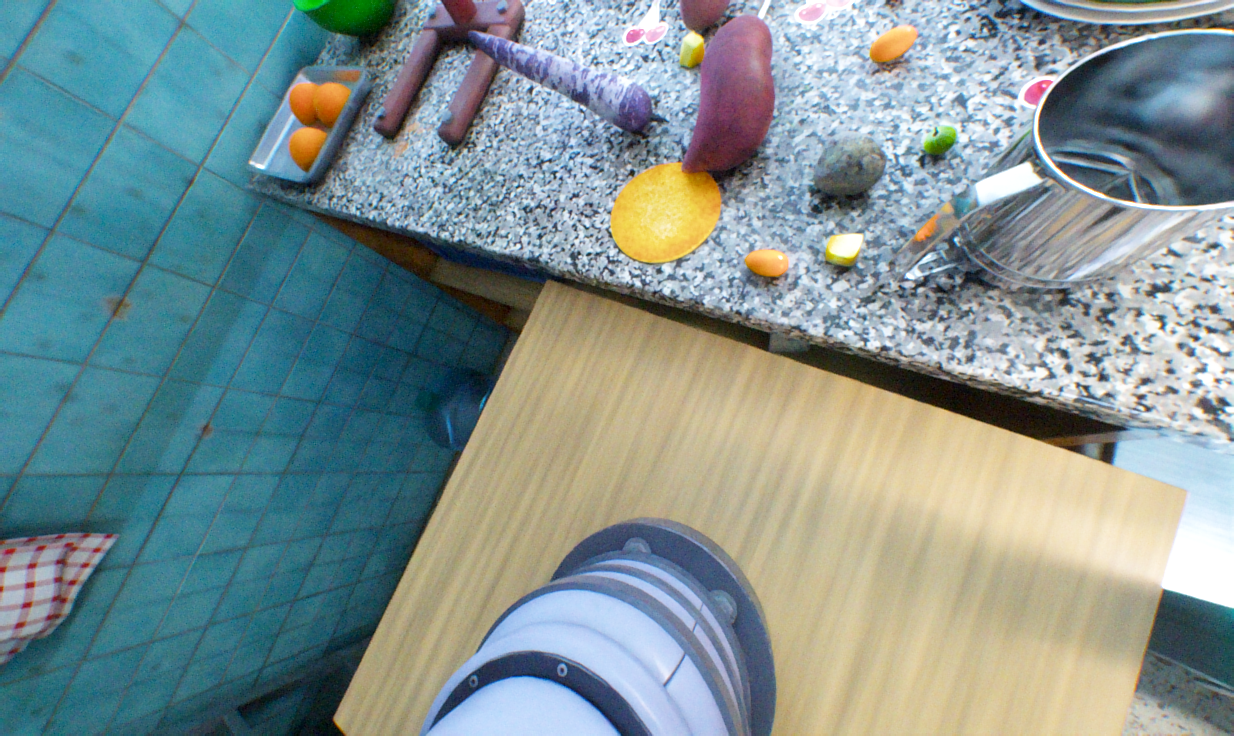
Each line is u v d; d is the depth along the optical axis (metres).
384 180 0.594
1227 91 0.207
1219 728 0.776
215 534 0.911
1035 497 0.295
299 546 1.102
